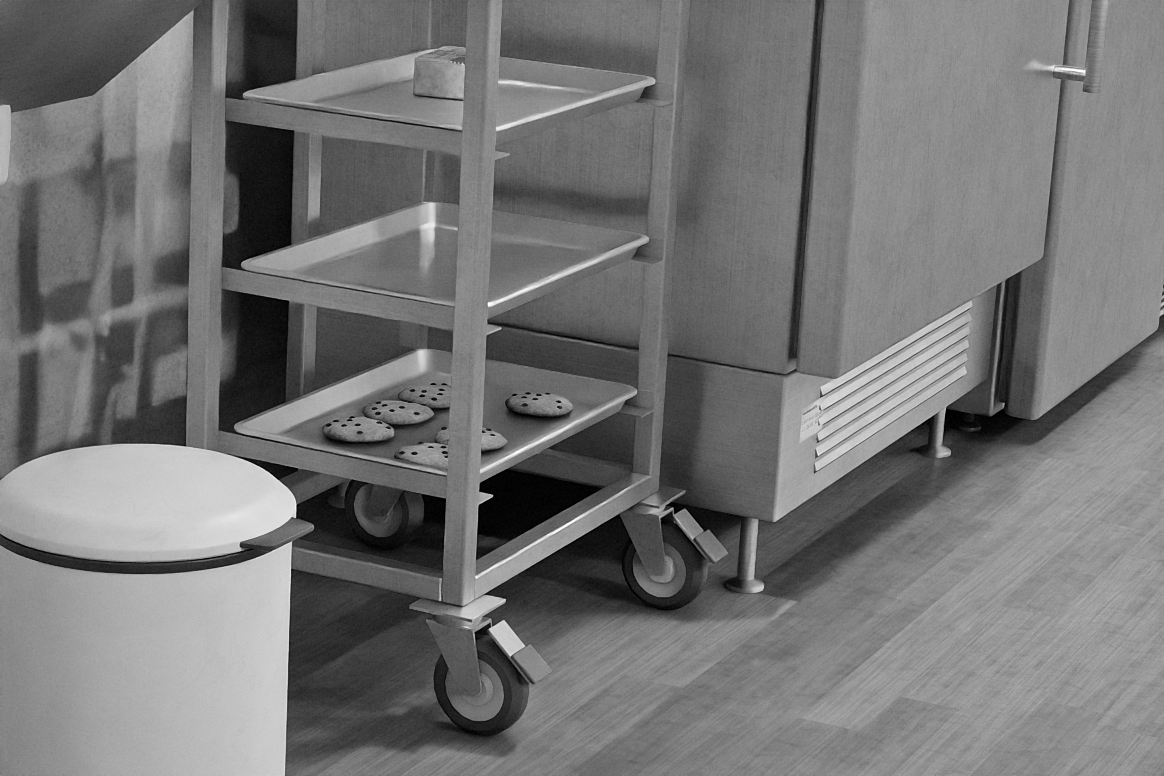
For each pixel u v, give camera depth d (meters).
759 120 3.100
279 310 3.615
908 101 3.184
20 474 2.320
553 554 3.362
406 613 3.142
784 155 3.096
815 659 3.074
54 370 3.186
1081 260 3.944
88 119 3.167
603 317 3.237
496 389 3.182
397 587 2.820
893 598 3.277
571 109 2.878
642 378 3.140
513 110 2.942
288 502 2.330
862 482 3.706
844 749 2.836
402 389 3.161
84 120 3.160
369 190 3.337
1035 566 3.415
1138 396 4.192
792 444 3.207
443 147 2.718
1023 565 3.416
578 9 3.167
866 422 3.416
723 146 3.125
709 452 3.215
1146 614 3.271
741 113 3.107
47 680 2.258
